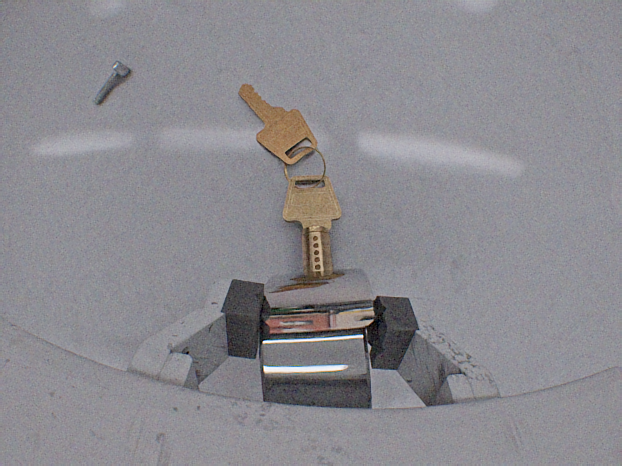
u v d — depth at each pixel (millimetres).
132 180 154
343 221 152
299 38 154
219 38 155
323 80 153
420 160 152
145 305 153
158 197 154
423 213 151
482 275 150
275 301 95
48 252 155
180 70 155
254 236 152
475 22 153
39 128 157
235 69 154
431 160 152
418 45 153
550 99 151
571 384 52
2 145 158
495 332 149
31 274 155
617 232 148
